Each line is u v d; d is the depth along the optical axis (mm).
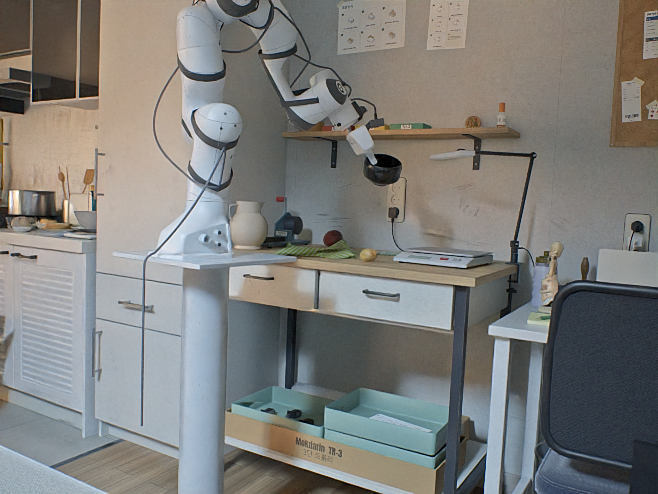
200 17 1439
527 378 2072
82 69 2701
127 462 2240
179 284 2160
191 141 1535
